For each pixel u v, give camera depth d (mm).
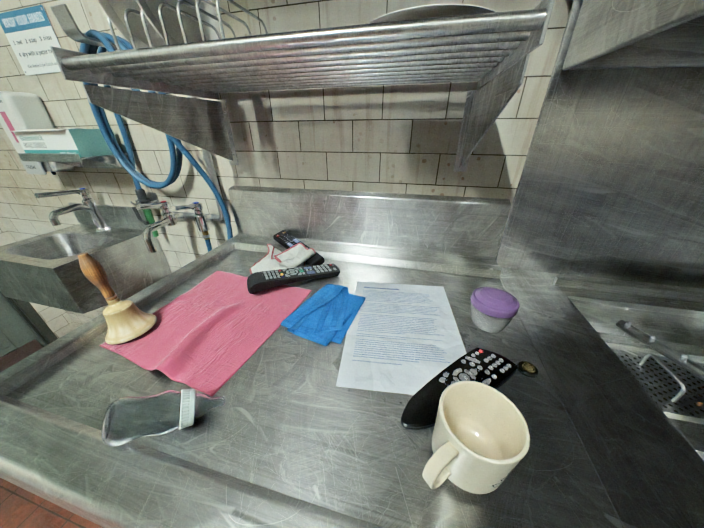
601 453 291
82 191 905
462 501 255
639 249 587
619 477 271
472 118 537
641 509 247
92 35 607
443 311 522
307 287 606
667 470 275
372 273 663
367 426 322
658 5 272
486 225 655
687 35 403
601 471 276
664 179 515
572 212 585
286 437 310
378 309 529
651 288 555
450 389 275
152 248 789
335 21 552
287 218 789
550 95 497
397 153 651
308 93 634
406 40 301
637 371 534
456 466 240
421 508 251
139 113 496
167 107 549
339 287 567
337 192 725
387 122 623
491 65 401
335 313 510
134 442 303
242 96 675
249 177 786
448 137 607
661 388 498
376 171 685
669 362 554
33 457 272
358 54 348
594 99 483
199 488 250
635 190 535
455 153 619
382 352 427
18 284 816
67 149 736
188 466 273
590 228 591
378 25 274
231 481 261
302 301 555
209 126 665
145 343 447
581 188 558
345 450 298
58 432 296
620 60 436
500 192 636
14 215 1180
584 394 357
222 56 358
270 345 444
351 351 429
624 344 604
